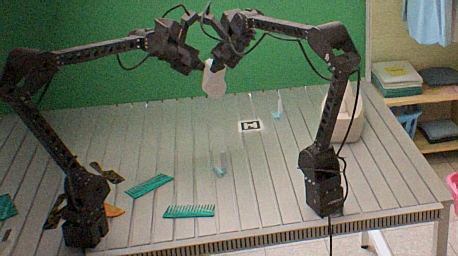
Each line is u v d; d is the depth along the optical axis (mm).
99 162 2148
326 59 1640
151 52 1898
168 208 1888
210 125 2412
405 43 3997
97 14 2440
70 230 1700
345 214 1868
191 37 2566
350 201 1932
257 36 2634
